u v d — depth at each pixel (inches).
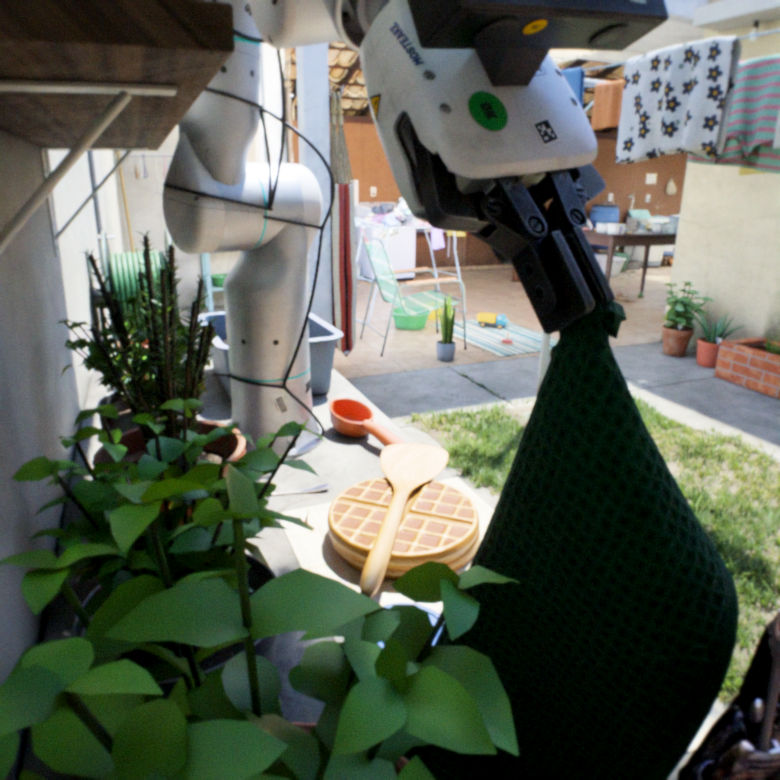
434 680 6.18
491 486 100.74
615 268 335.70
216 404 43.41
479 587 13.21
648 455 10.49
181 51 10.58
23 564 7.24
